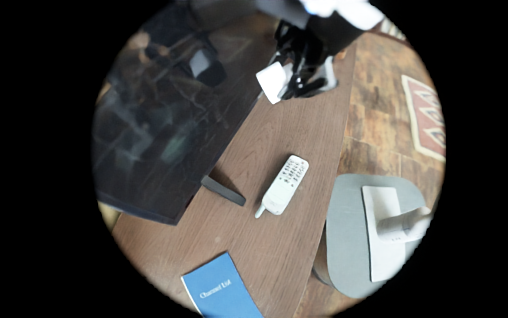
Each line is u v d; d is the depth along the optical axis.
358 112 1.247
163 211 0.214
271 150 0.390
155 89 0.148
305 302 0.623
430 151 1.020
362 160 1.012
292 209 0.314
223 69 0.239
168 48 0.143
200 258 0.268
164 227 0.297
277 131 0.422
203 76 0.205
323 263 0.522
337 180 0.635
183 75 0.174
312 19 0.133
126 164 0.142
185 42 0.158
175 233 0.291
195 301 0.224
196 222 0.303
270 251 0.275
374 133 1.130
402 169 0.965
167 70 0.152
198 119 0.227
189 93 0.193
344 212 0.567
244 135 0.417
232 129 0.335
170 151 0.196
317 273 0.633
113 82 0.106
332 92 0.505
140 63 0.123
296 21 0.136
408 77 1.557
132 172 0.151
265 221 0.303
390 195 0.581
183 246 0.278
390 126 1.165
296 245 0.279
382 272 0.438
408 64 1.734
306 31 0.171
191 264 0.262
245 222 0.303
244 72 0.301
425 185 0.894
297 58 0.187
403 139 1.096
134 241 0.278
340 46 0.149
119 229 0.288
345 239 0.517
